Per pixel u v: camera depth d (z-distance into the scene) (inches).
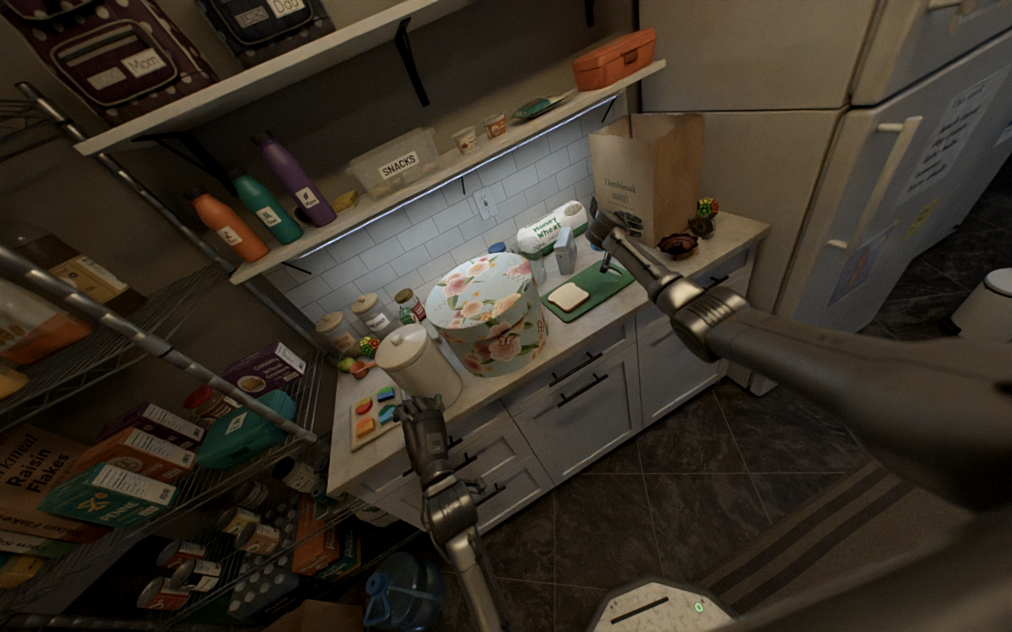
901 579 3.50
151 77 22.99
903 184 33.85
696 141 33.71
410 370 27.53
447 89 36.67
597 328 33.41
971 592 3.19
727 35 31.72
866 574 4.28
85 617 34.98
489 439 37.67
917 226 41.56
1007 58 28.89
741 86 32.87
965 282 58.02
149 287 35.44
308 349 46.87
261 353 38.67
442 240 45.75
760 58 30.24
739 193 38.92
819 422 50.10
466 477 40.74
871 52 23.91
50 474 30.43
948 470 7.45
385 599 41.74
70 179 28.92
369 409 35.27
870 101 25.22
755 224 36.78
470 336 28.74
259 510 60.24
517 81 39.09
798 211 33.96
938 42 23.96
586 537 49.60
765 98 31.50
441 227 44.67
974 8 20.17
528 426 39.58
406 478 35.25
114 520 30.42
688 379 51.98
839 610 3.47
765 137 33.24
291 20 24.19
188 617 48.11
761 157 34.58
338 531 51.24
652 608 34.51
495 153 33.81
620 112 46.17
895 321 57.26
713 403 57.73
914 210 38.55
